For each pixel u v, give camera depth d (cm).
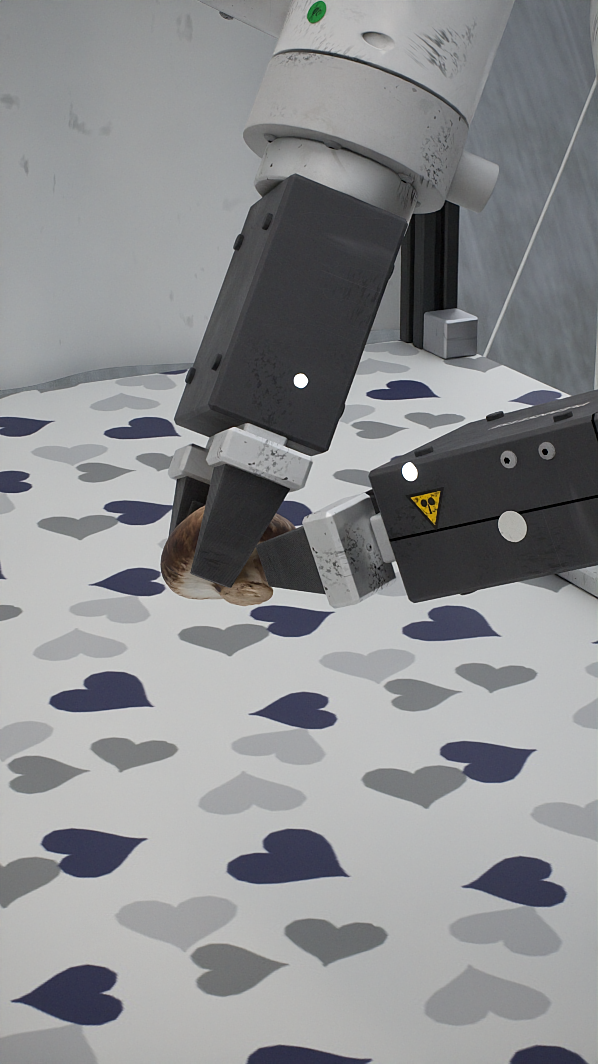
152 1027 82.4
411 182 83.6
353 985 85.0
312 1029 82.2
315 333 81.5
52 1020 82.8
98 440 145.9
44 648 114.6
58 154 154.4
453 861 93.9
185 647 114.7
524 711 107.6
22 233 153.8
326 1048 81.1
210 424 84.0
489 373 160.0
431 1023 82.6
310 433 81.4
